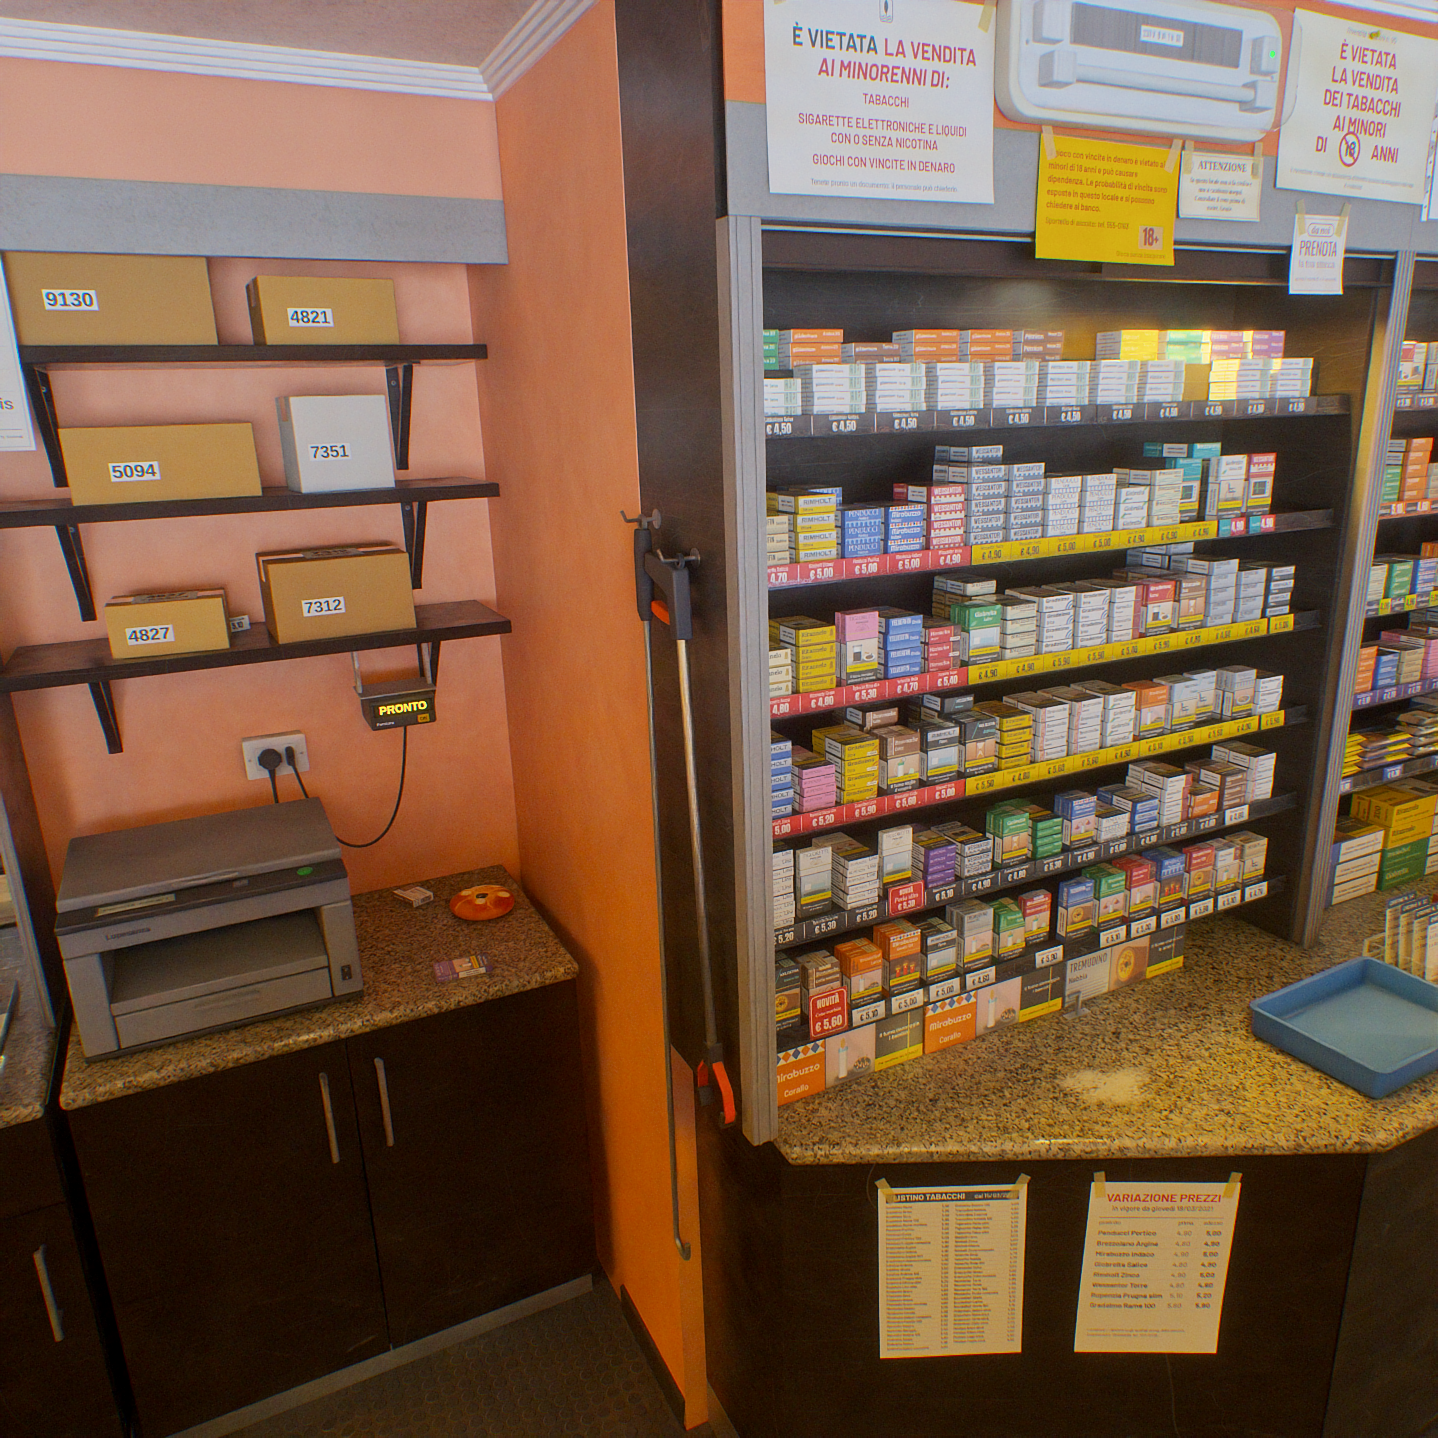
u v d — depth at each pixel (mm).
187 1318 1854
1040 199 1325
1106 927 1803
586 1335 2196
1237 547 1971
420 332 2117
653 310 1370
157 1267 1808
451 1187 2023
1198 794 1830
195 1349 1874
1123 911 1833
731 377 1210
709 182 1187
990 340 1484
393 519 2179
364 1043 1876
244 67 1623
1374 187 1576
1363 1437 1722
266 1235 1881
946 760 1559
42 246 1577
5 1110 1626
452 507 2226
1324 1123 1507
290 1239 1903
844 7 1159
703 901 1458
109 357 1666
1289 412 1688
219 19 1504
